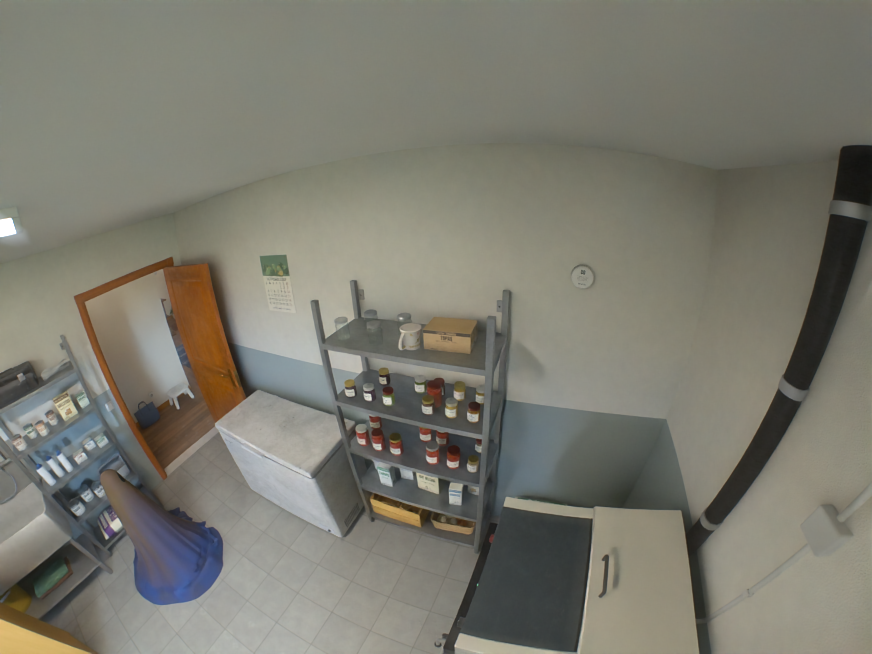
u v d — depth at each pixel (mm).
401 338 1464
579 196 1253
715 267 1062
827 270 340
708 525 674
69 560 1032
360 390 1837
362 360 2010
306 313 2081
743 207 776
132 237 1899
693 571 716
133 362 2937
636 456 1662
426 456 1767
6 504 782
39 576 794
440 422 1569
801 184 440
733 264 897
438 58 376
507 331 1603
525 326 1596
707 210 1035
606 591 668
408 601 1633
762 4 99
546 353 1614
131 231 1874
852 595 173
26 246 746
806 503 352
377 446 1853
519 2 206
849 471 266
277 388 2589
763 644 286
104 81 161
